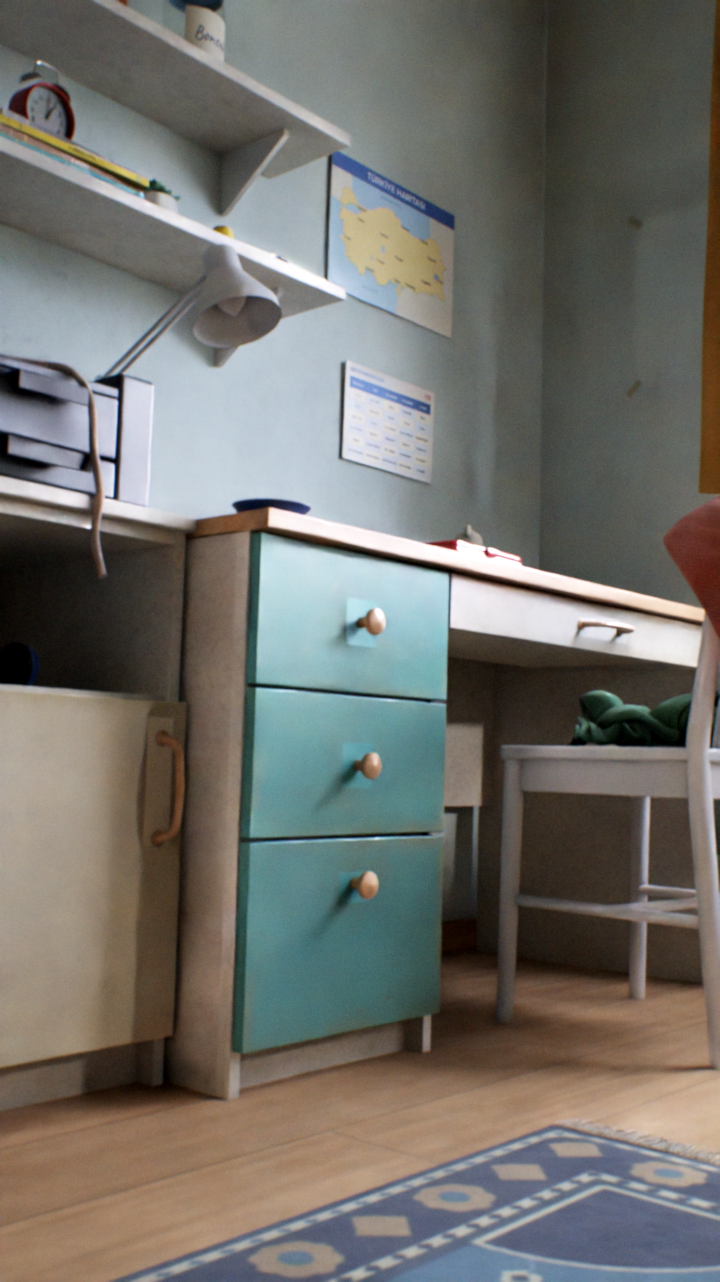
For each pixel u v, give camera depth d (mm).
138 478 1674
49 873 1491
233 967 1575
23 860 1465
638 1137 1440
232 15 2472
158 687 1678
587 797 2721
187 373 2341
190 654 1684
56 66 2132
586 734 2078
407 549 1807
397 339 2809
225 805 1611
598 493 3094
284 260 2347
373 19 2798
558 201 3257
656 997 2346
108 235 2089
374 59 2794
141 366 2260
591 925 2686
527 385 3191
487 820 2890
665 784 1898
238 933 1578
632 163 3118
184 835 1658
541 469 3213
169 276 2260
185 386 2336
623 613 2298
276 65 2558
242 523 1633
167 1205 1185
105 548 1726
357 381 2684
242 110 2260
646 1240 1107
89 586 1802
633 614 2325
